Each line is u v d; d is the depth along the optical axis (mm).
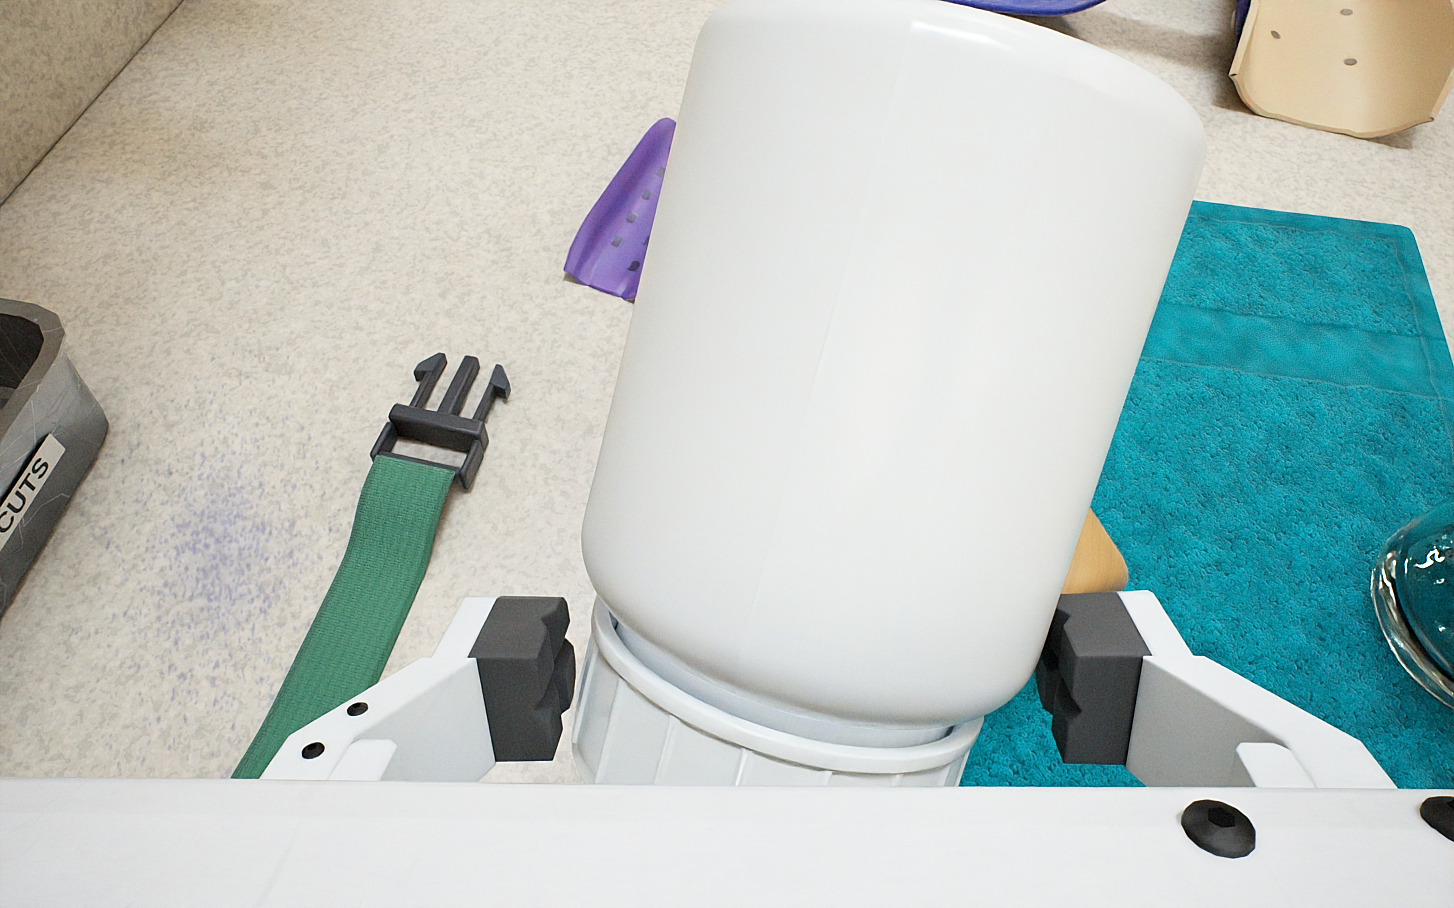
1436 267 351
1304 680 264
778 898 77
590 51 399
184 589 273
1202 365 319
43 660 261
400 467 282
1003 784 248
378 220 347
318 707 256
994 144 95
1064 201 98
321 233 343
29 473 263
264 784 93
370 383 311
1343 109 392
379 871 81
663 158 364
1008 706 258
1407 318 333
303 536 283
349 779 103
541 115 378
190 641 265
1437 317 334
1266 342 325
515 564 280
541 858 82
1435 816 81
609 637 128
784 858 81
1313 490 296
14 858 85
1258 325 329
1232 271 342
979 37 94
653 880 79
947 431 101
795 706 110
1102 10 425
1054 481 109
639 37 405
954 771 128
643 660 126
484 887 80
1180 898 75
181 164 359
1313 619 274
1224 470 298
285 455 296
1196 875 77
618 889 79
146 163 359
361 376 312
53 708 255
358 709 113
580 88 387
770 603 106
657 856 82
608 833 84
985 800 87
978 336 99
